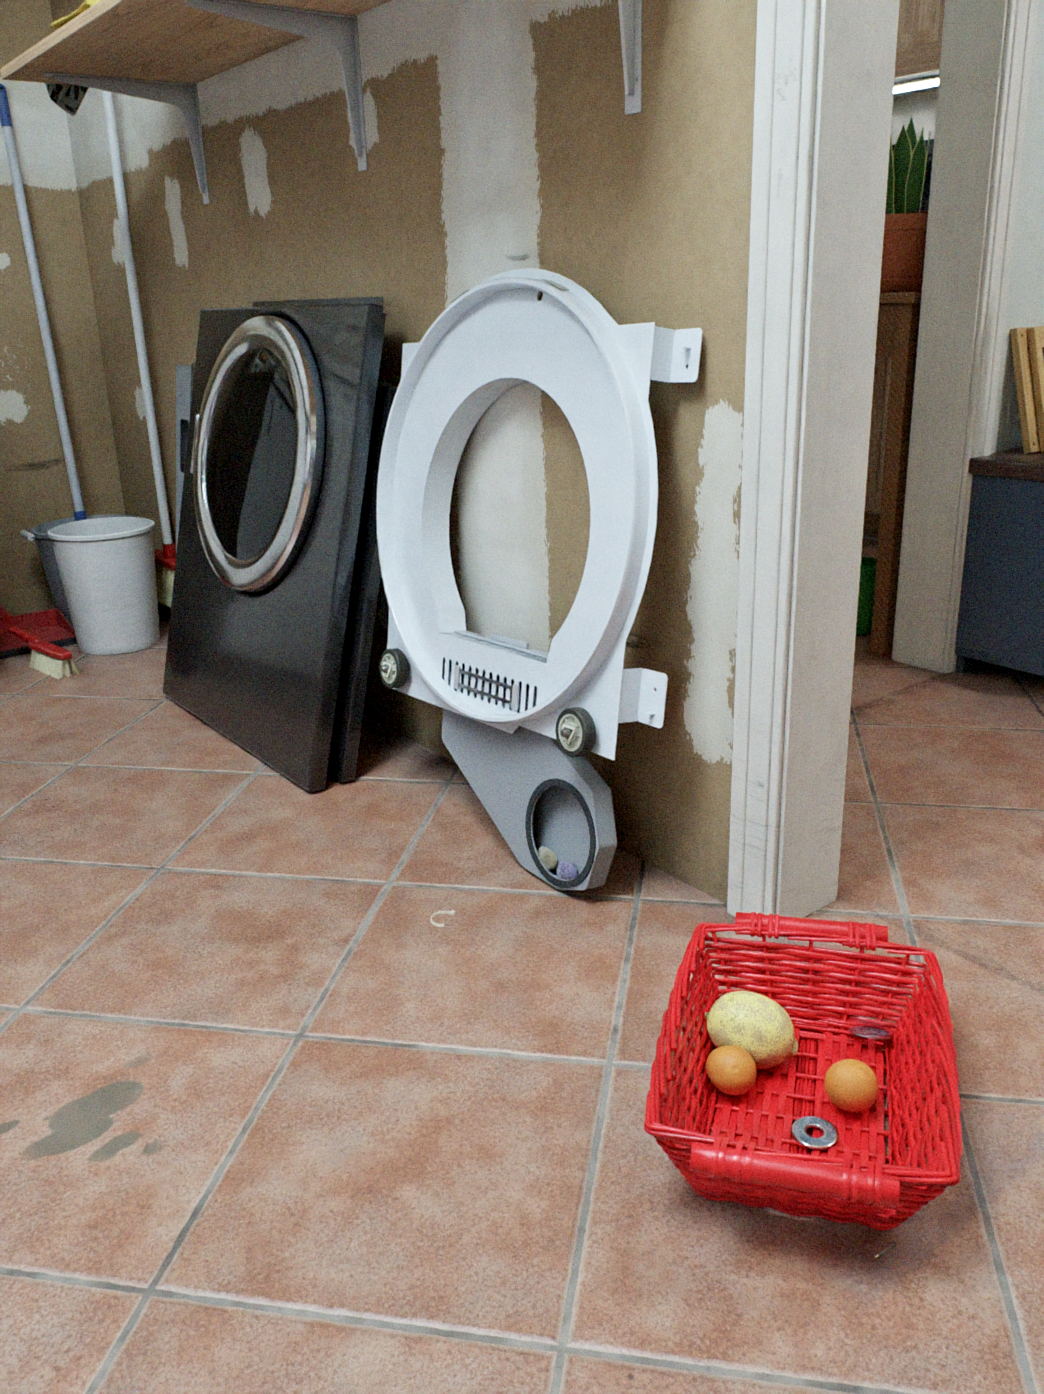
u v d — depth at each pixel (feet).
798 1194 3.214
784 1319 3.012
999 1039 4.095
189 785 6.511
